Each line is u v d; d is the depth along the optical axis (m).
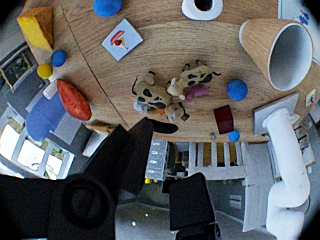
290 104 0.165
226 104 0.263
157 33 0.156
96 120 0.477
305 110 0.153
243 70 0.173
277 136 0.190
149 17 0.131
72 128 1.754
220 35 0.134
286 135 0.159
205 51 0.167
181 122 0.370
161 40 0.166
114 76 0.251
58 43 0.158
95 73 0.247
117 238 1.046
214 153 0.555
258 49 0.074
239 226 1.413
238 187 2.721
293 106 0.164
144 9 0.119
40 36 0.103
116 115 0.404
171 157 2.076
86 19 0.124
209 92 0.245
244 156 0.489
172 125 0.387
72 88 0.278
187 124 0.375
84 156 2.139
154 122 0.385
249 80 0.185
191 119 0.347
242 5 0.072
